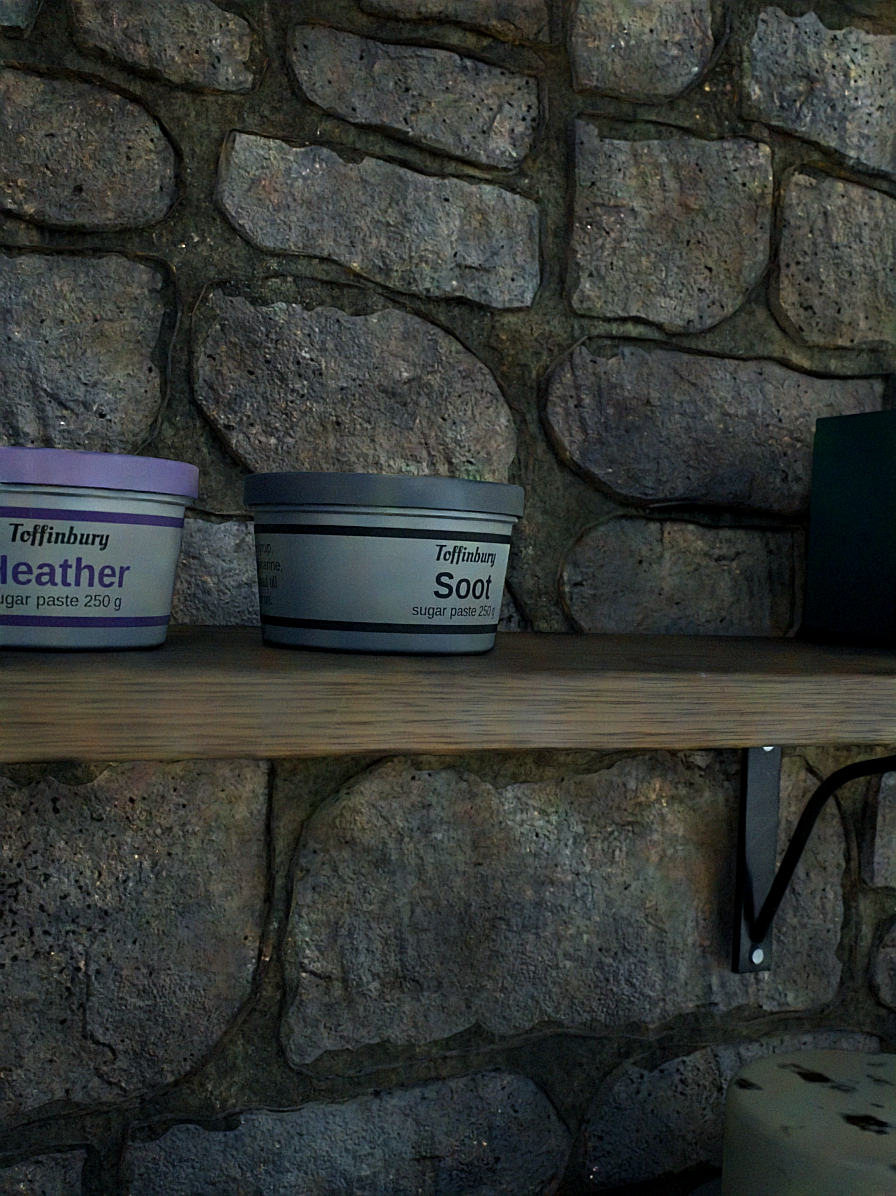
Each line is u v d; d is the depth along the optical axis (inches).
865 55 31.85
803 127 31.20
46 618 16.64
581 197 28.94
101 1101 25.39
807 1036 32.32
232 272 25.71
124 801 25.19
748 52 30.53
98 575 16.87
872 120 31.80
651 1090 30.64
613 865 29.78
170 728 15.10
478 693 16.73
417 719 16.39
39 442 24.38
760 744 18.64
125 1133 25.58
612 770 29.84
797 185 31.34
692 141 29.93
